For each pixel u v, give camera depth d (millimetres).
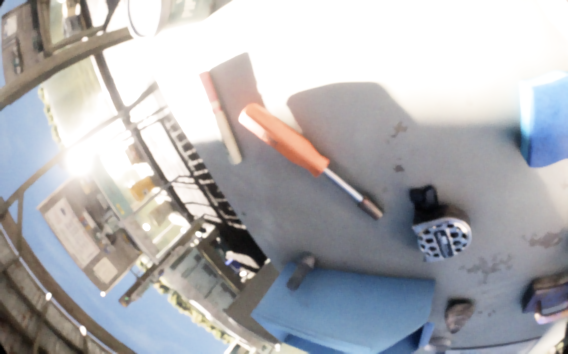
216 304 2539
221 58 233
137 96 2125
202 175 2209
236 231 2524
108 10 1550
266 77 221
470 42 104
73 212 1817
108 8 1531
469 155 152
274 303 341
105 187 1829
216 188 2199
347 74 178
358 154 218
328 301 307
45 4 960
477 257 193
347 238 296
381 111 181
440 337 327
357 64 168
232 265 3078
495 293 196
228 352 3018
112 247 2079
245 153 305
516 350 203
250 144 290
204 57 244
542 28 52
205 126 318
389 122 182
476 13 88
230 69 237
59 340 1016
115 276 2146
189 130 346
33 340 569
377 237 266
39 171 1557
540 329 146
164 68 294
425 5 109
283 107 232
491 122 126
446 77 132
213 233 2722
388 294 271
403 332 209
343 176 243
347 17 147
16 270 1026
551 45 53
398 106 170
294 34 178
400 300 253
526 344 176
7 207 1105
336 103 200
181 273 2287
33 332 689
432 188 187
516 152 120
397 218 234
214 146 333
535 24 56
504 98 108
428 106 154
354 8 139
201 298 2394
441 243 185
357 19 144
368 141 204
